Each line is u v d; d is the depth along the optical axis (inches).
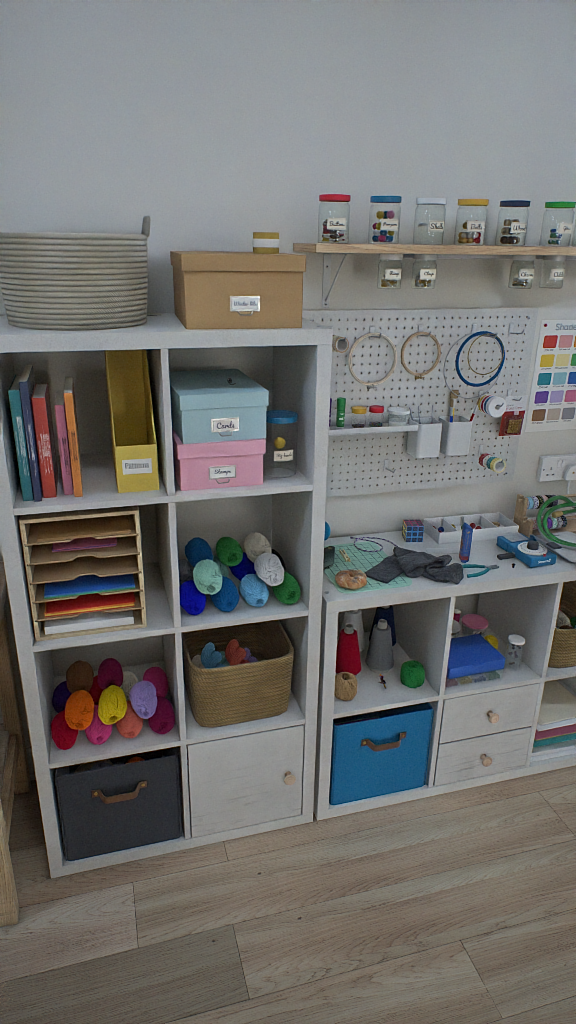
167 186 66.94
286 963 65.22
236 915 69.74
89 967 64.61
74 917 69.29
